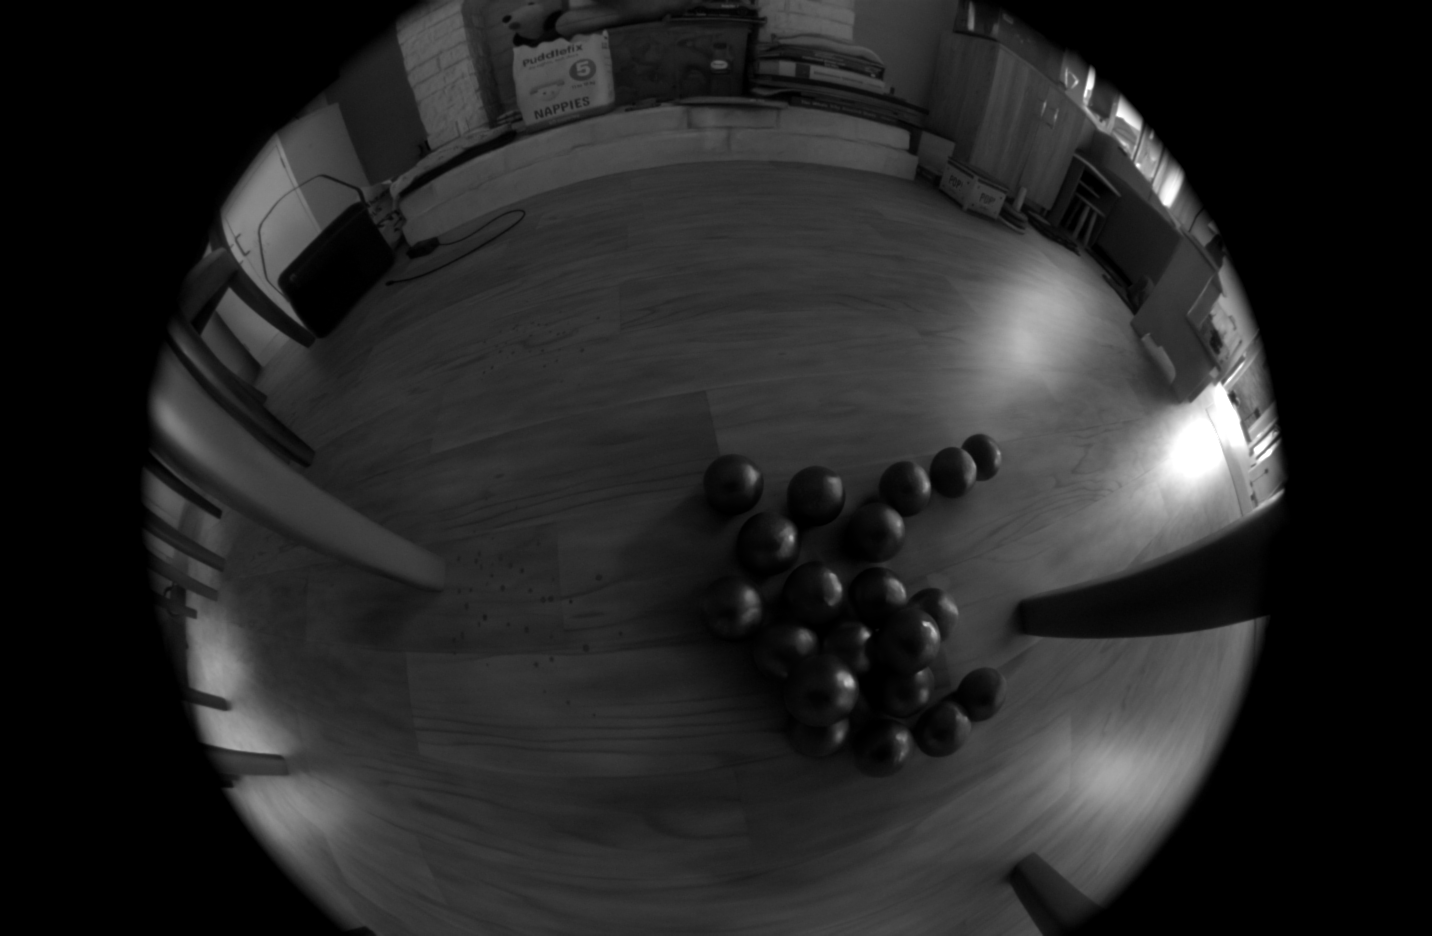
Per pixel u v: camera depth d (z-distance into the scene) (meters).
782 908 0.143
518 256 0.464
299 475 0.110
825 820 0.179
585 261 0.432
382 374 0.375
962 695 0.191
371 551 0.171
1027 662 0.212
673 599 0.252
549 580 0.258
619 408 0.318
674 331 0.357
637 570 0.260
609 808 0.187
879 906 0.131
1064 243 0.673
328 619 0.231
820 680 0.166
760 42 0.438
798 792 0.191
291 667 0.196
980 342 0.361
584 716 0.217
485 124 0.527
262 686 0.166
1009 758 0.177
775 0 0.260
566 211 0.533
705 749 0.208
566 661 0.233
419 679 0.219
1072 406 0.325
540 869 0.155
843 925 0.125
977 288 0.419
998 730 0.191
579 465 0.296
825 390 0.322
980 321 0.381
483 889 0.132
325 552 0.136
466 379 0.348
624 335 0.357
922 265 0.432
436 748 0.194
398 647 0.229
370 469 0.306
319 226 0.360
